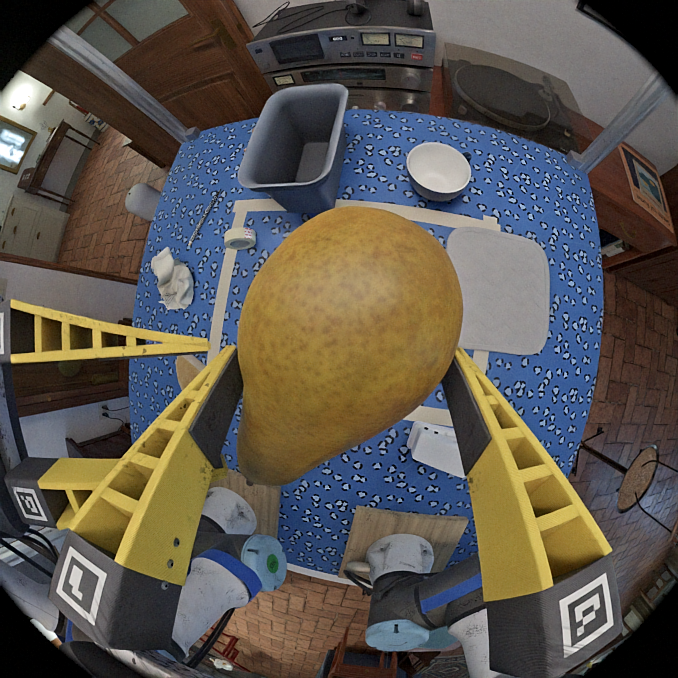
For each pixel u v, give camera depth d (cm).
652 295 92.2
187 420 6.2
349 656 118.4
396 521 38.9
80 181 196.4
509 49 35.7
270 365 6.3
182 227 48.4
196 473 6.1
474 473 6.2
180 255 48.3
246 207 45.4
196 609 14.5
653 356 92.5
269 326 6.2
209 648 12.1
